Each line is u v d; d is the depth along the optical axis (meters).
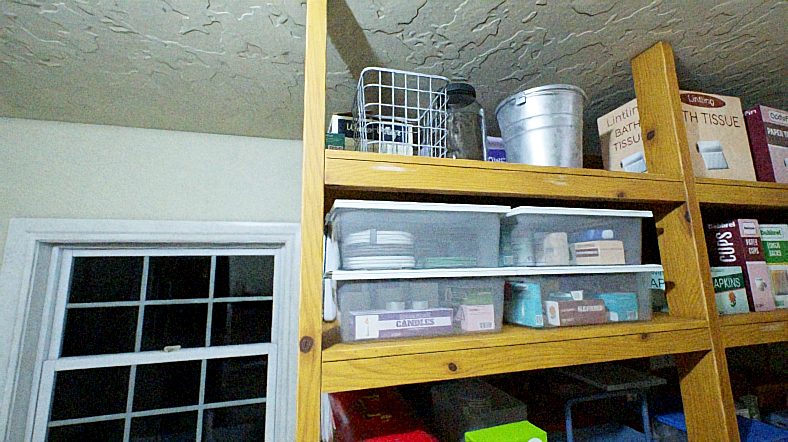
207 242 1.382
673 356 1.484
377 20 0.809
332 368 0.548
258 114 1.273
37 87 1.062
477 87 1.116
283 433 1.311
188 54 0.919
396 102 1.204
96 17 0.781
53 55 0.911
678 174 0.847
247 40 0.868
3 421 1.105
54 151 1.277
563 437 0.898
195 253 1.436
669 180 0.820
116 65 0.960
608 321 0.789
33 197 1.236
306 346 0.541
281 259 1.496
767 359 1.328
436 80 1.070
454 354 0.606
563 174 0.740
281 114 1.276
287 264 1.420
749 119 1.095
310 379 0.534
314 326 0.549
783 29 0.869
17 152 1.246
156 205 1.338
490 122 1.384
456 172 0.669
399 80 1.065
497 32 0.858
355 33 0.851
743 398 1.058
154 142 1.374
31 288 1.191
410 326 0.645
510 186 0.697
